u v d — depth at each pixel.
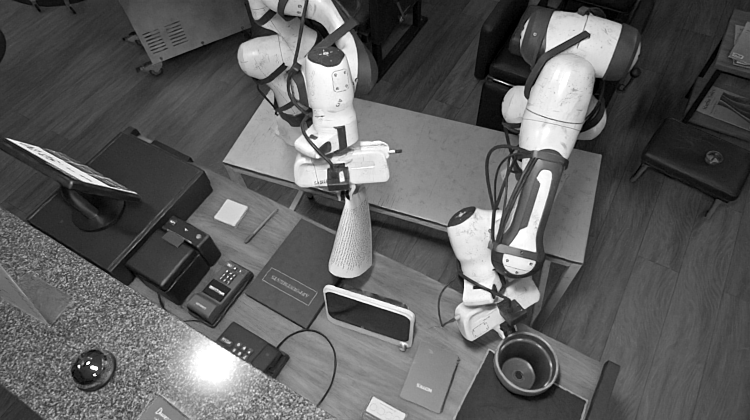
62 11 3.476
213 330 1.372
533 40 0.953
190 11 2.836
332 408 1.247
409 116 1.759
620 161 2.547
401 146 1.688
